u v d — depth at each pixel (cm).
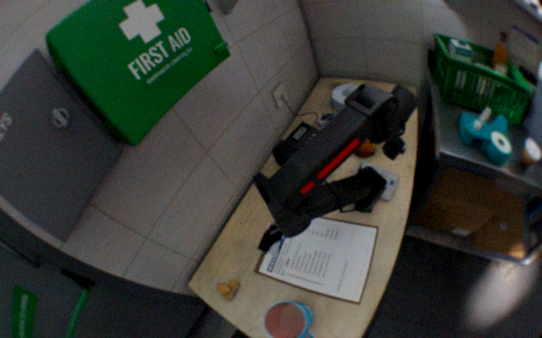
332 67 97.0
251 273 54.5
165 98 31.5
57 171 21.0
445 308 61.9
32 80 12.9
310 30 84.2
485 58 33.9
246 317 46.3
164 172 46.7
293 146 66.6
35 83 13.7
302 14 78.1
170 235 51.7
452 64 35.1
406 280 86.0
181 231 54.8
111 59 21.2
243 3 50.1
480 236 60.4
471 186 53.8
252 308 47.6
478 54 35.7
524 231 38.1
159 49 27.3
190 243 58.5
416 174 103.4
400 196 51.1
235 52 54.8
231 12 48.1
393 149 41.4
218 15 45.1
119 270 38.8
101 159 28.0
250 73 62.5
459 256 75.3
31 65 11.7
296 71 85.4
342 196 38.8
